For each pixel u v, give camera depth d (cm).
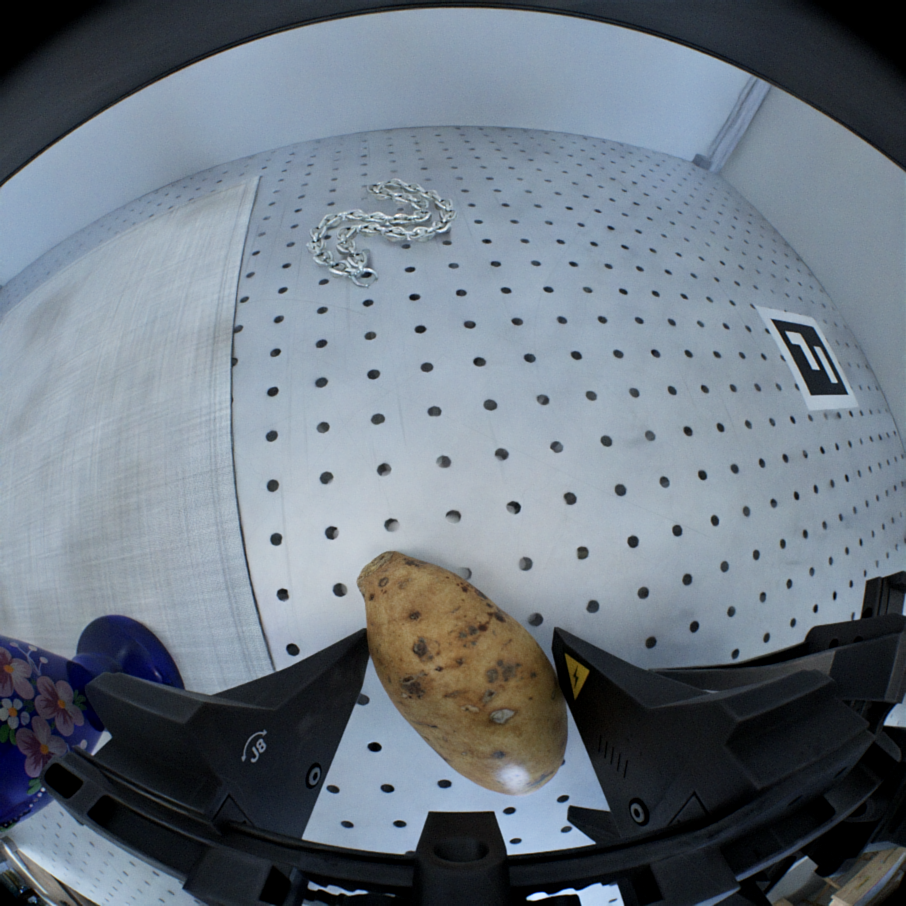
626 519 14.8
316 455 15.0
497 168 22.5
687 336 18.0
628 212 21.6
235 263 18.0
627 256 19.7
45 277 19.4
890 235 11.3
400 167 22.0
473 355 16.7
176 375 15.6
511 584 13.9
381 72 17.5
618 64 15.8
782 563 14.5
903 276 12.2
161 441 14.6
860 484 16.2
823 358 19.0
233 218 19.6
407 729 12.1
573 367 16.8
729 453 16.0
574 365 16.8
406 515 14.5
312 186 21.1
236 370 16.0
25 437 14.2
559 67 17.5
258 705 5.7
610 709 6.8
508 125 25.9
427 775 11.4
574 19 10.7
